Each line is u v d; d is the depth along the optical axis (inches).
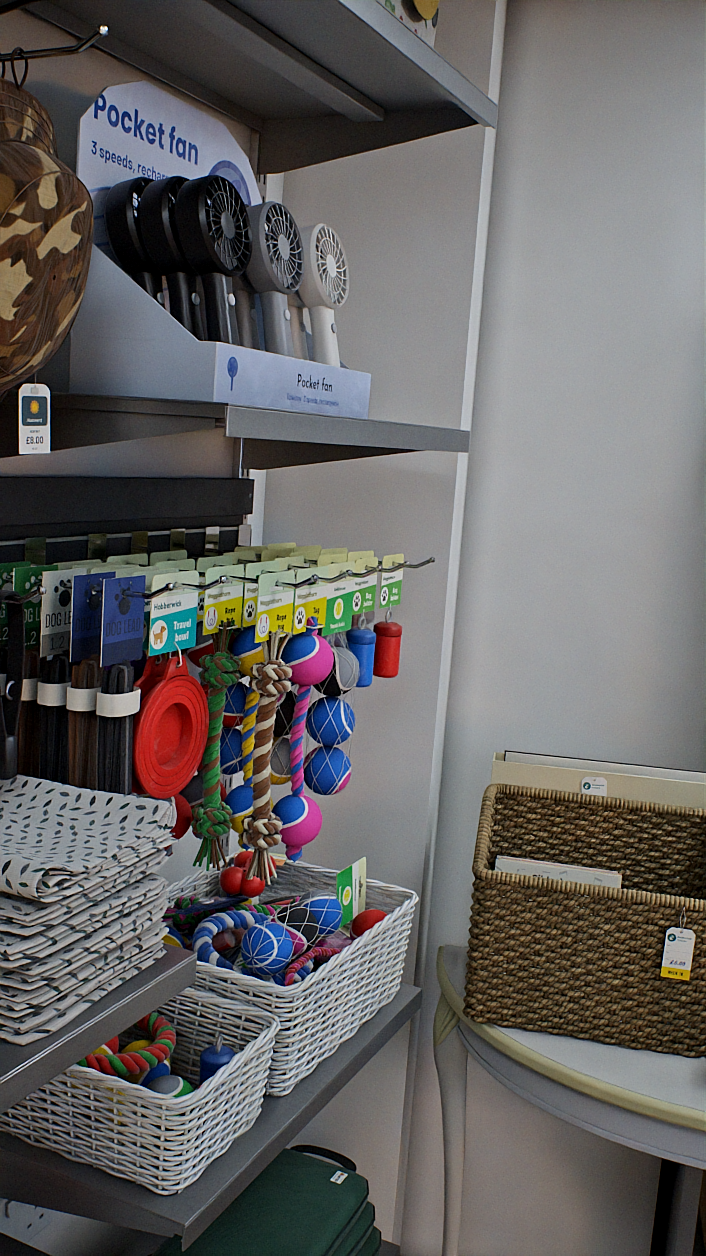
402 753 72.70
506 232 75.12
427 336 68.82
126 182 44.47
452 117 60.36
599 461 76.14
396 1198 78.01
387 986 64.43
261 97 60.83
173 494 60.94
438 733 74.92
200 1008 54.61
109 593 44.43
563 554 77.39
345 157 68.18
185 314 44.77
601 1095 60.79
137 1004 40.42
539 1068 63.02
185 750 50.79
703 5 71.21
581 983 64.70
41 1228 58.88
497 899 64.87
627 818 69.95
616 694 78.09
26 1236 57.85
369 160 67.97
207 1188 47.85
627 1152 82.53
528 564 77.89
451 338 68.60
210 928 59.40
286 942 56.01
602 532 76.75
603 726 78.55
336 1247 63.91
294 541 71.98
